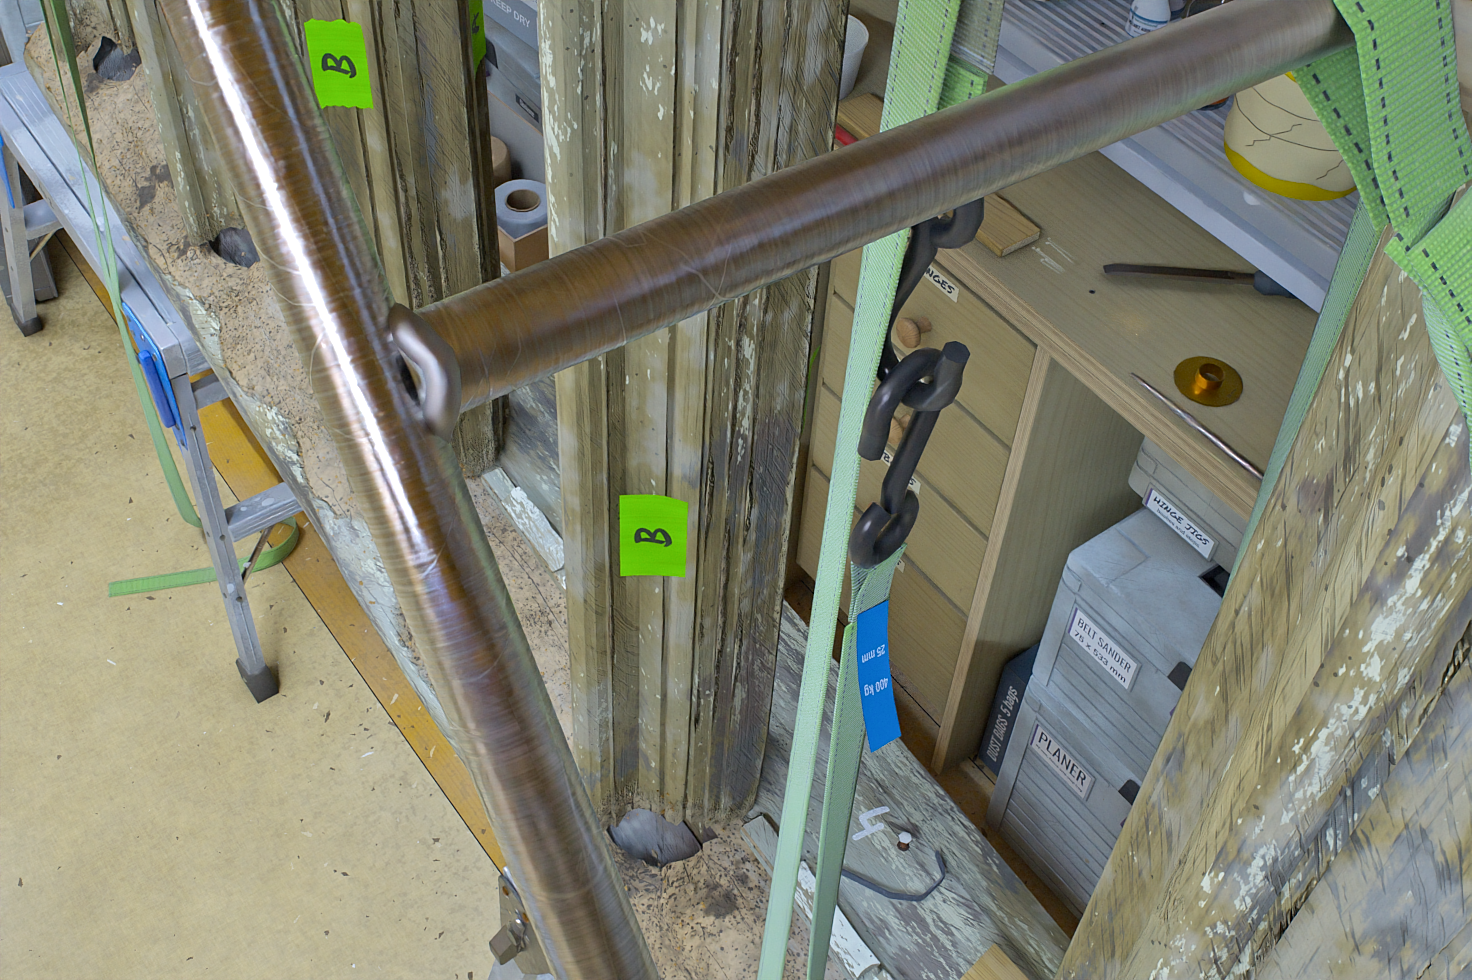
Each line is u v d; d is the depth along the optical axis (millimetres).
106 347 2454
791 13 726
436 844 1934
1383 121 309
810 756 704
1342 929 565
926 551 1869
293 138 216
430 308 231
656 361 896
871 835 1277
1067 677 1700
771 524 1005
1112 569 1589
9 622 2113
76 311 2503
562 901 242
